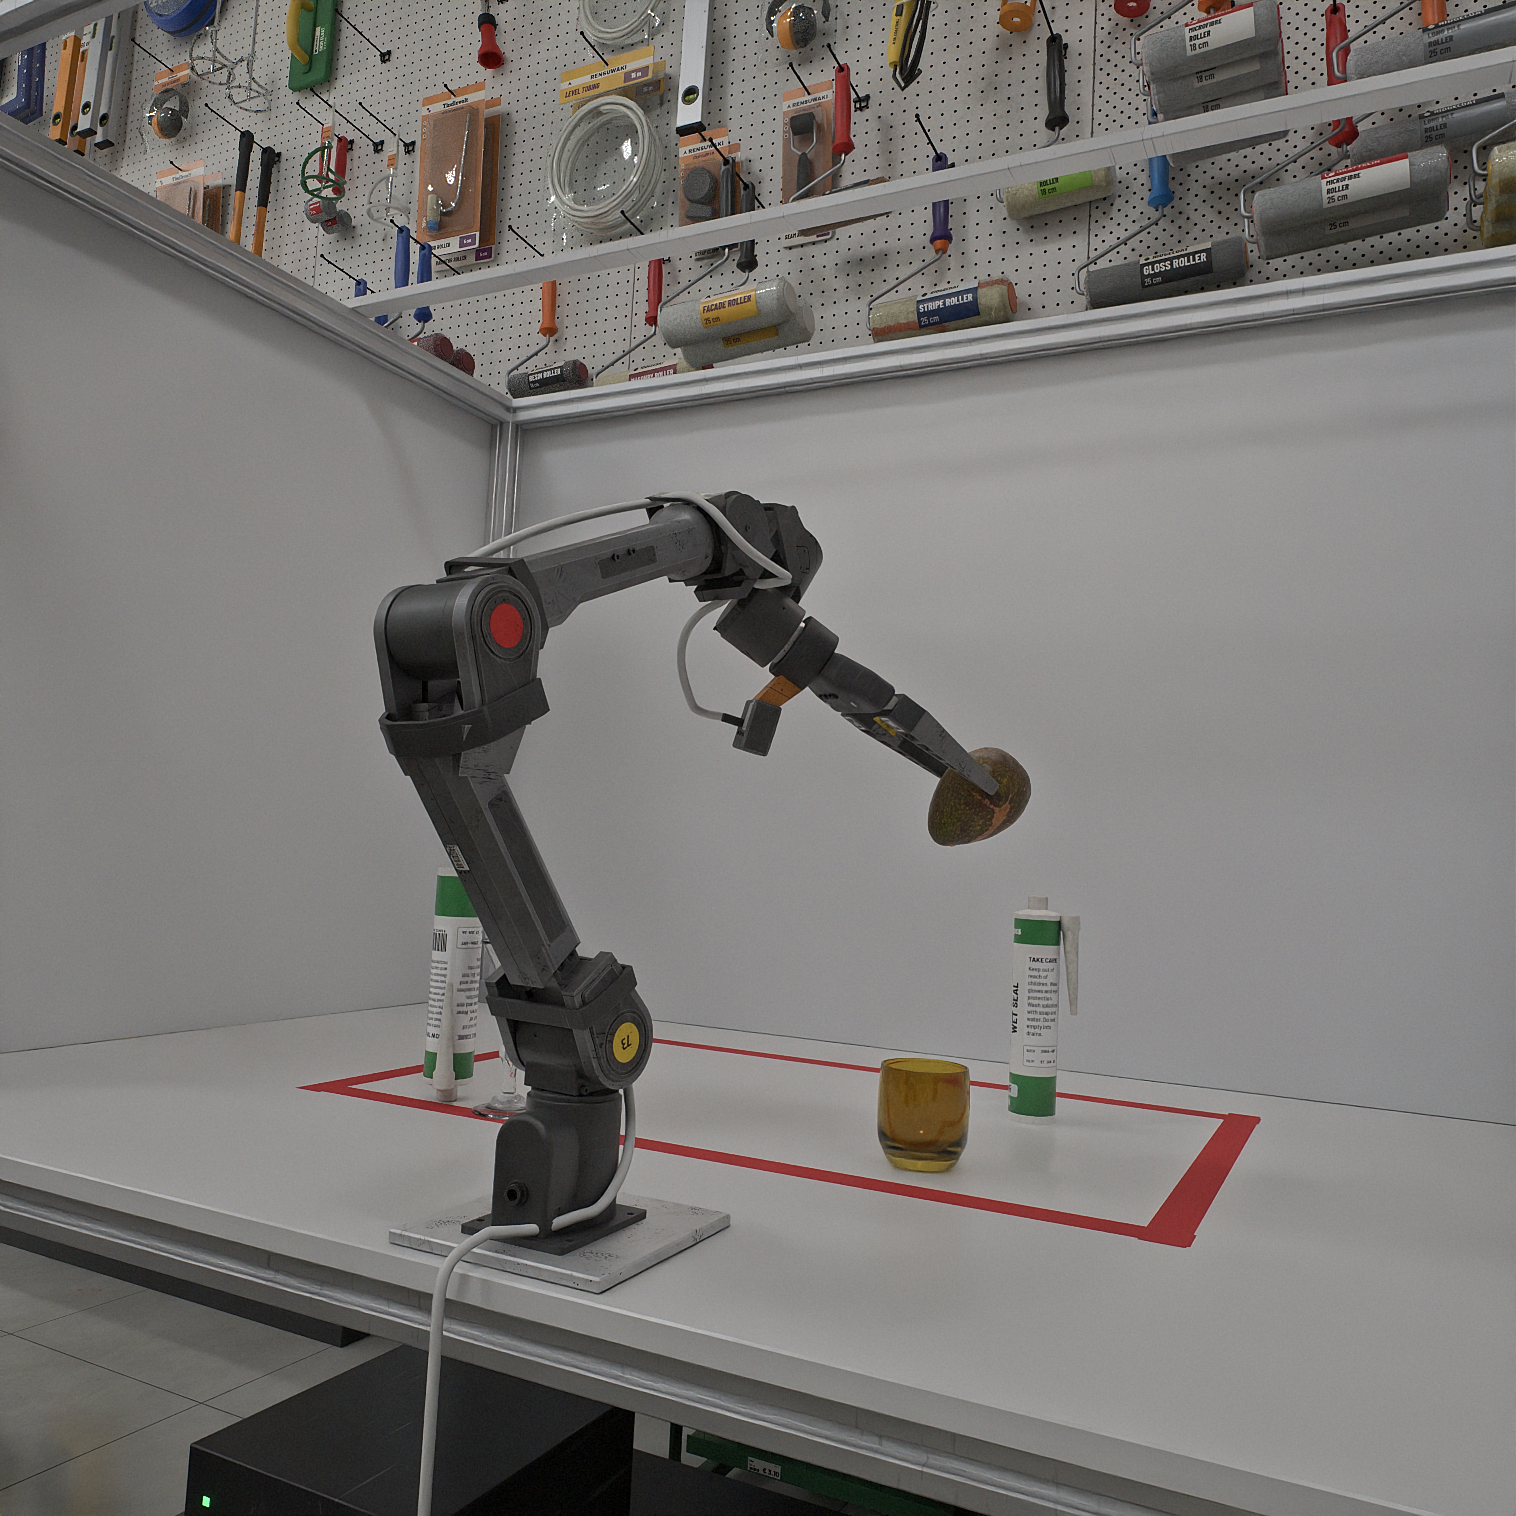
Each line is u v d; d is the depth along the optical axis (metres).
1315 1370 0.655
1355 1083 1.455
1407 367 1.502
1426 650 1.464
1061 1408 0.593
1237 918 1.530
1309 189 1.755
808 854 1.801
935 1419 0.606
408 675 0.753
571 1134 0.790
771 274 2.394
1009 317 2.113
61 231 1.412
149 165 3.320
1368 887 1.468
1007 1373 0.631
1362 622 1.498
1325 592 1.519
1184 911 1.559
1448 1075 1.413
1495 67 1.124
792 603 0.991
